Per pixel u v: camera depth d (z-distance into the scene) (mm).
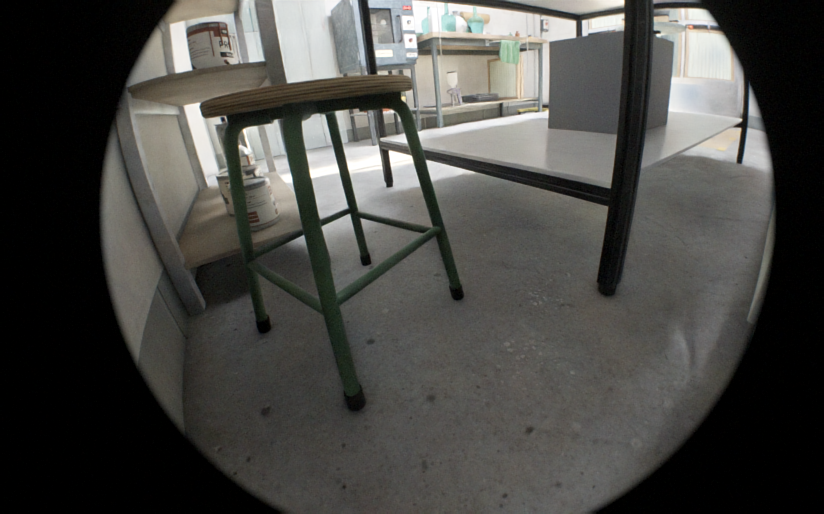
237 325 562
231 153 417
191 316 592
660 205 915
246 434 350
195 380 431
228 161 421
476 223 918
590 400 366
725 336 411
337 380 435
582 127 999
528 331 497
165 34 959
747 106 1160
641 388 367
